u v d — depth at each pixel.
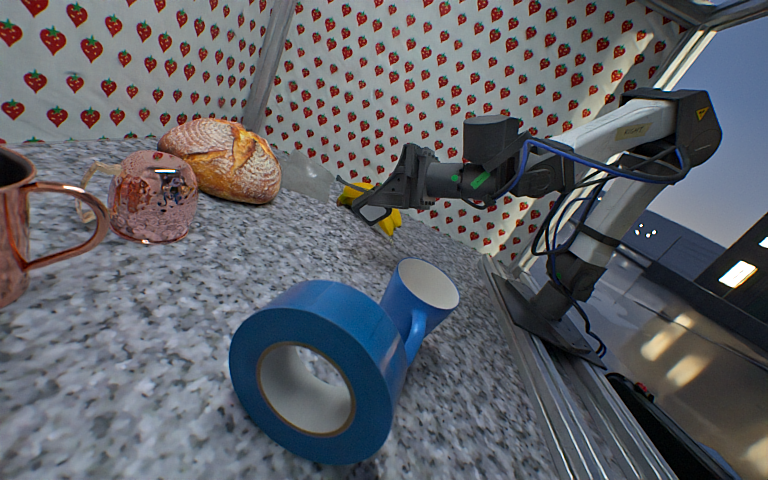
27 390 0.204
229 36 0.687
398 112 0.861
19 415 0.192
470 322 0.556
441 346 0.453
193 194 0.377
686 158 0.379
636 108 0.428
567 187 0.436
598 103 0.784
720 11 0.647
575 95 0.785
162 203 0.345
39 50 0.389
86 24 0.423
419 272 0.413
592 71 0.762
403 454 0.283
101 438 0.200
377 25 0.794
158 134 0.630
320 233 0.592
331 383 0.314
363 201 0.515
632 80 0.757
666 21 0.708
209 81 0.695
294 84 0.875
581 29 0.735
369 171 0.932
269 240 0.491
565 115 0.804
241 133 0.557
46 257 0.248
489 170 0.410
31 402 0.200
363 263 0.566
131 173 0.329
